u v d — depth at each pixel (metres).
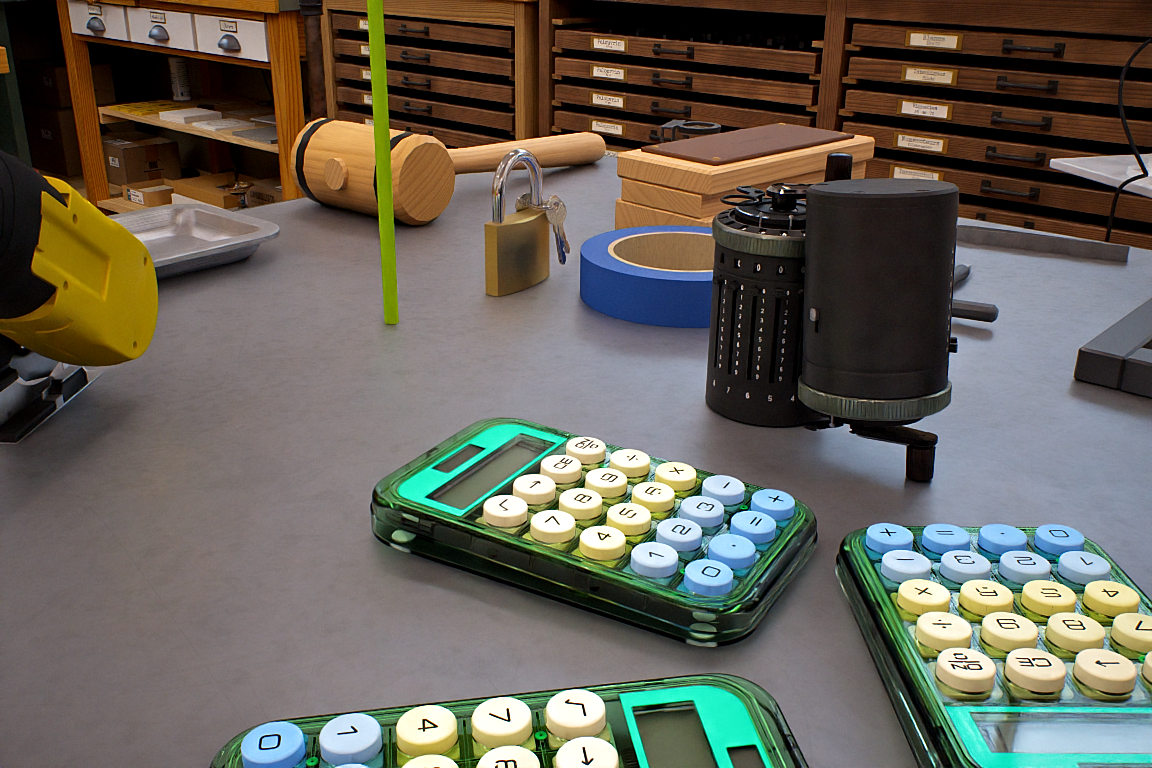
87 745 0.288
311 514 0.399
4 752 0.285
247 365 0.530
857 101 2.102
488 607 0.347
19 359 0.462
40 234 0.398
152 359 0.536
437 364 0.534
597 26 2.658
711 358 0.482
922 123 2.314
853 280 0.402
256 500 0.408
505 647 0.328
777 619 0.343
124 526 0.390
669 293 0.580
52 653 0.323
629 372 0.528
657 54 2.362
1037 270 0.690
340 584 0.358
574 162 0.946
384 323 0.587
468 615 0.343
